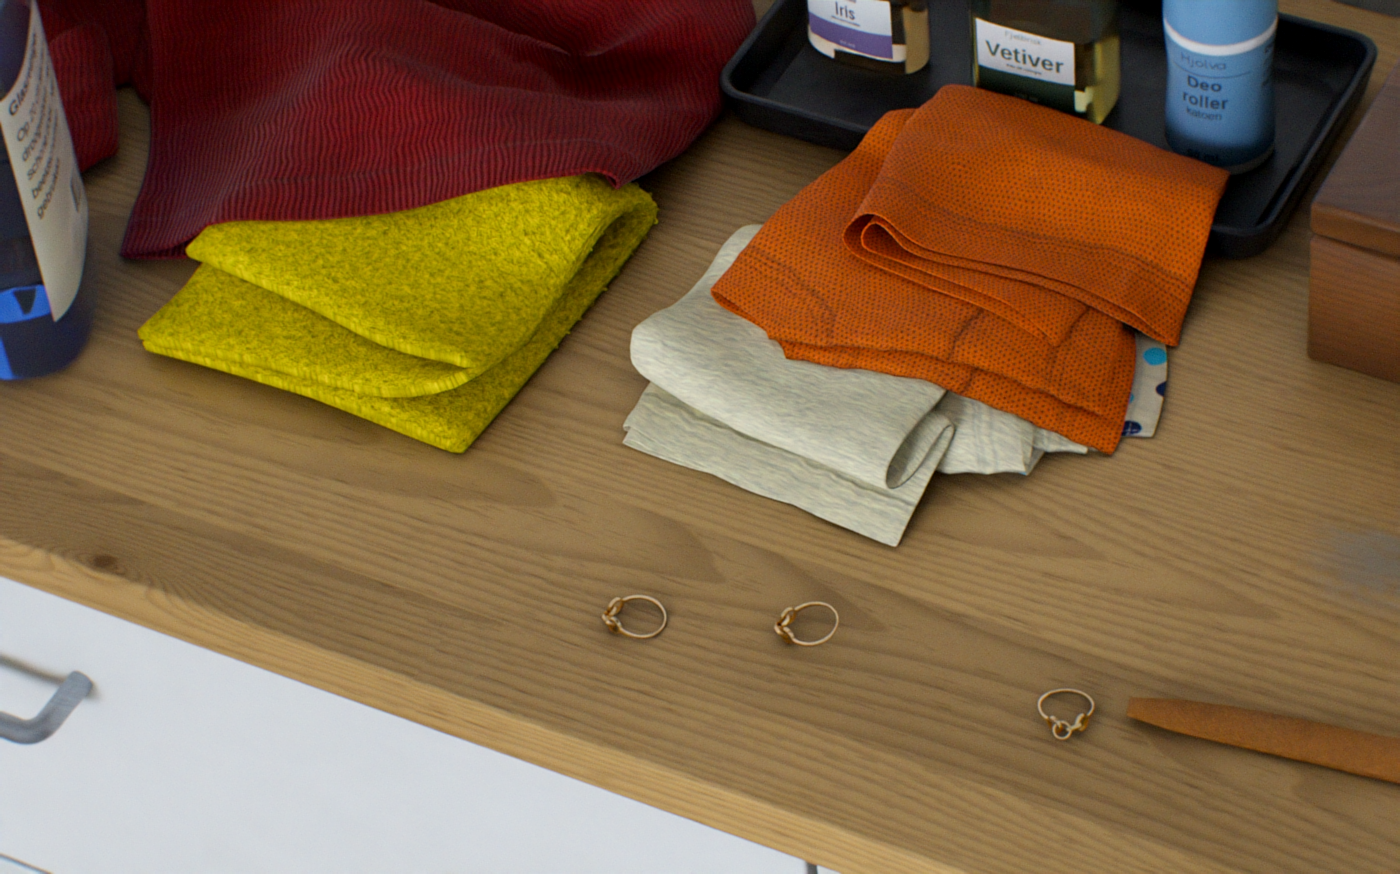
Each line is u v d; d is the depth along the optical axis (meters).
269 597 1.519
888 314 1.549
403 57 1.668
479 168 1.618
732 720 1.458
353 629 1.504
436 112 1.638
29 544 1.549
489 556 1.524
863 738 1.447
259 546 1.538
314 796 1.582
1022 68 1.641
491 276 1.600
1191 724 1.432
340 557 1.531
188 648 1.552
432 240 1.616
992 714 1.450
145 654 1.570
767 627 1.488
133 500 1.561
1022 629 1.477
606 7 1.697
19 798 1.696
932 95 1.680
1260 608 1.474
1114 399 1.545
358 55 1.663
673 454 1.549
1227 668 1.455
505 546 1.527
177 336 1.601
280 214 1.629
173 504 1.558
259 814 1.611
